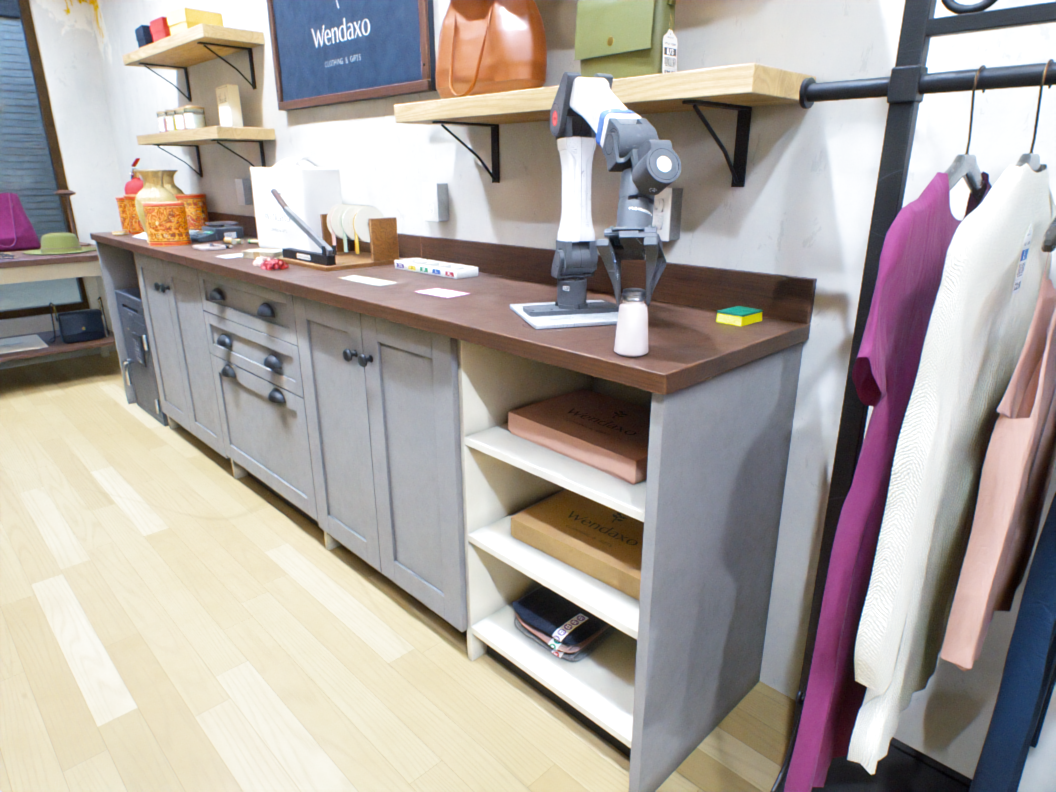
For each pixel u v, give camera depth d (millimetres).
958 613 804
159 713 1547
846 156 1240
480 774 1390
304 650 1750
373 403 1736
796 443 1437
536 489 1737
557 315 1376
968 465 937
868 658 802
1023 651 760
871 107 1193
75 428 3257
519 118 1645
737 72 1108
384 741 1471
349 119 2378
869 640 796
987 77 809
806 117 1275
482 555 1647
